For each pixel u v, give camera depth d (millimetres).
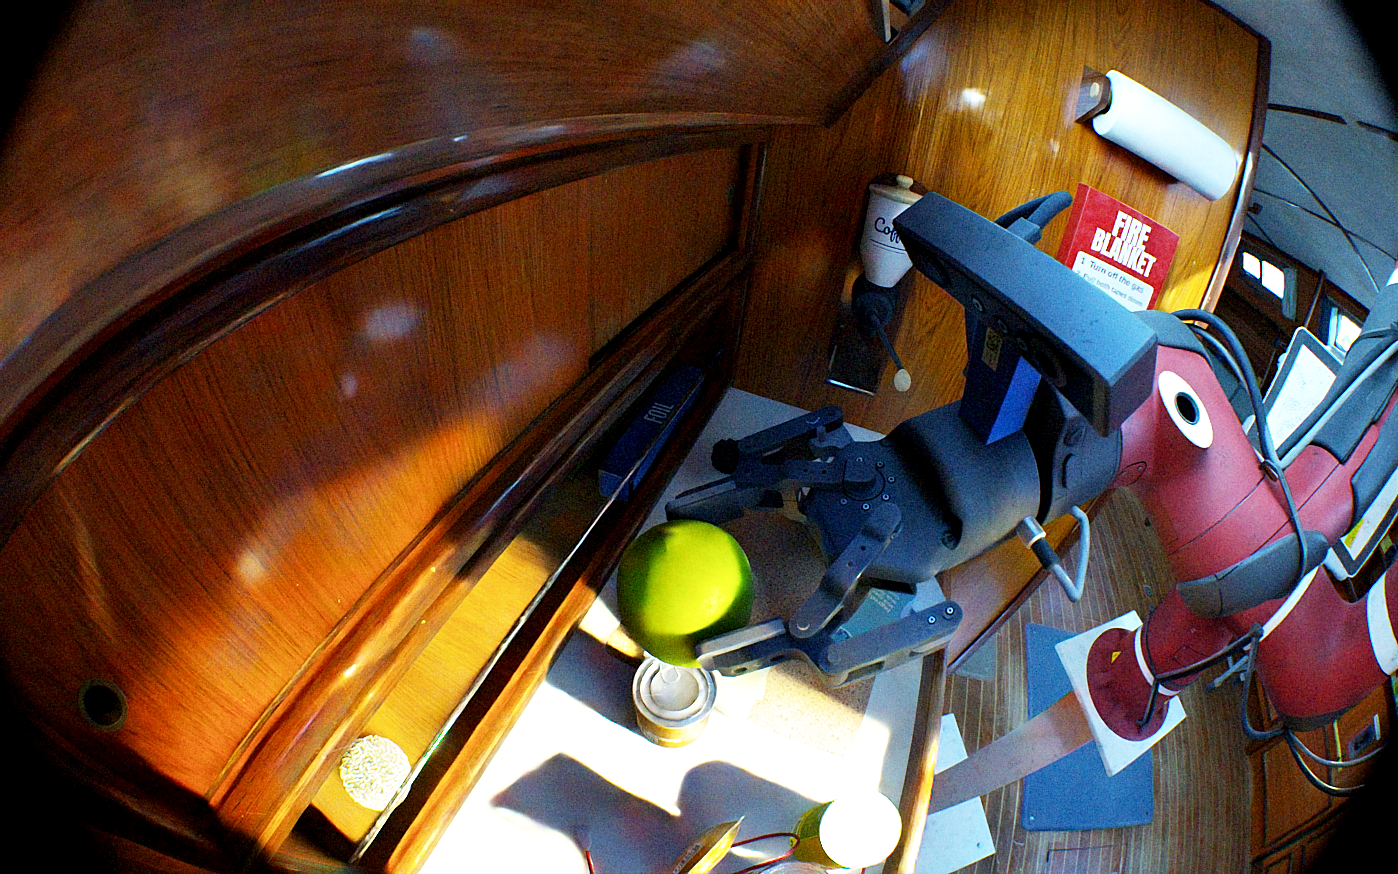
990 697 1278
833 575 182
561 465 375
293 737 143
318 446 181
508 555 586
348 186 77
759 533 679
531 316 327
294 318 151
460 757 344
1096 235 523
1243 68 246
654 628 190
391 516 240
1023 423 182
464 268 248
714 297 662
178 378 101
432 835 270
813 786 399
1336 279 704
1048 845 790
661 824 357
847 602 184
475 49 80
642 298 524
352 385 194
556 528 634
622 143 308
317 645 189
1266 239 1320
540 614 526
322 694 168
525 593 545
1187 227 463
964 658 1166
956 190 626
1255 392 131
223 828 79
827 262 772
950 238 161
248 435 140
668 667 401
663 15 126
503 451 335
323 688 171
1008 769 624
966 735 1171
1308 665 125
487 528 294
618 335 490
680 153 399
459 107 93
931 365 796
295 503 171
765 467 239
